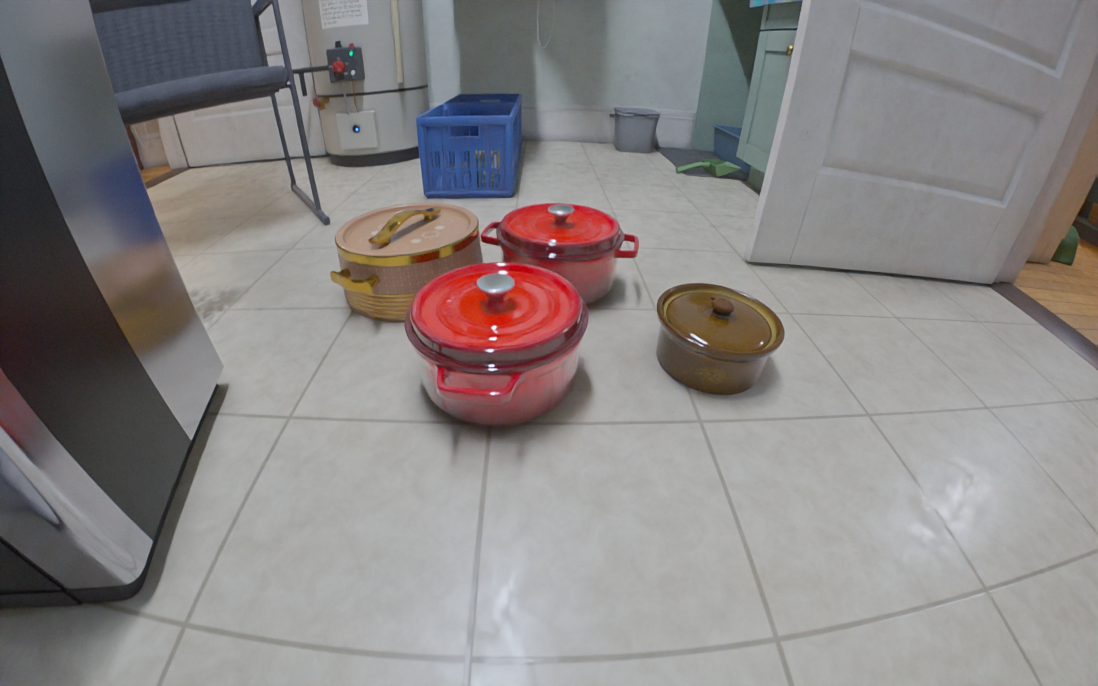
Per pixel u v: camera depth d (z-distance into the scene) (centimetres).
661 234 116.0
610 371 68.1
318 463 51.3
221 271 94.1
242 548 41.0
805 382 67.1
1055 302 101.5
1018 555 39.8
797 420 60.0
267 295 84.7
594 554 43.7
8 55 21.0
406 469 51.6
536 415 56.6
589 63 198.7
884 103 77.8
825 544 43.8
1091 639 29.7
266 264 96.8
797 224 95.7
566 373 56.4
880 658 33.2
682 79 203.3
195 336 52.6
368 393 62.2
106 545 30.0
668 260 102.4
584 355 71.3
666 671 34.1
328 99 156.5
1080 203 114.5
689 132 218.6
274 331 74.2
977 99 75.0
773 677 33.0
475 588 40.2
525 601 39.4
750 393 64.7
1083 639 30.0
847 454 54.6
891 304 91.0
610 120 214.8
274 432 54.9
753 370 62.1
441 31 186.7
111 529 31.0
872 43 70.3
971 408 62.1
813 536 44.8
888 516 46.3
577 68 200.2
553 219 85.0
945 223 93.7
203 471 48.5
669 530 46.0
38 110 25.2
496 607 38.8
